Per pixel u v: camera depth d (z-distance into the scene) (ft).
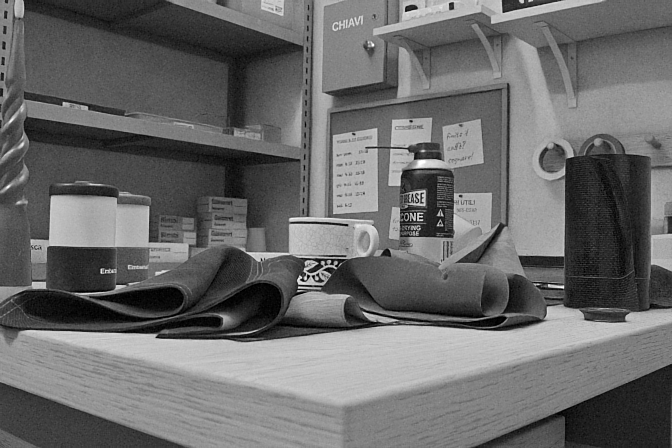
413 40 6.835
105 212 2.373
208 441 0.927
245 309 1.408
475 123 6.661
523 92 6.384
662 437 2.252
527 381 1.119
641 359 1.571
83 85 7.325
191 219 7.920
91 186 2.330
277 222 8.422
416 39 6.800
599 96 5.916
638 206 2.037
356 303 1.466
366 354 1.117
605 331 1.503
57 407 1.426
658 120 5.588
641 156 2.047
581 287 2.074
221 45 8.401
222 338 1.269
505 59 6.516
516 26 5.706
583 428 2.428
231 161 8.857
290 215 8.283
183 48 8.291
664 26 5.558
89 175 7.379
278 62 8.524
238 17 7.247
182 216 7.827
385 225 7.321
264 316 1.495
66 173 7.179
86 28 7.348
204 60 8.558
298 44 7.933
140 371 1.036
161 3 6.900
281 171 8.412
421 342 1.276
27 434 1.511
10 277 1.735
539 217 6.237
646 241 2.055
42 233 6.978
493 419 1.033
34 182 6.916
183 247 6.882
